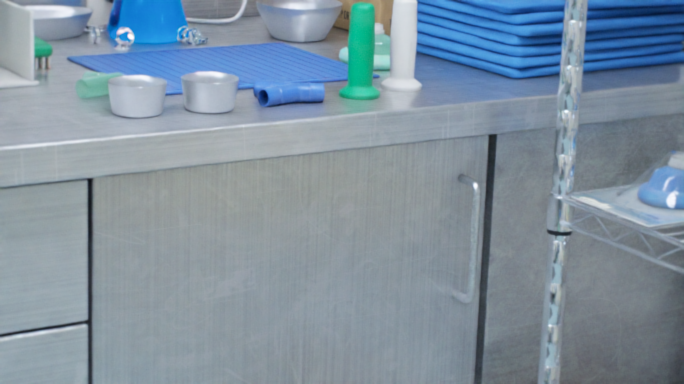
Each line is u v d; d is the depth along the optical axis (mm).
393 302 1910
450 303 1956
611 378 2130
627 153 2053
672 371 2187
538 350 2052
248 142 1726
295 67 2014
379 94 1875
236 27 2308
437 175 1901
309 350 1864
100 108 1767
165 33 2156
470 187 1930
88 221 1692
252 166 1767
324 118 1769
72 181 1661
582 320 2079
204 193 1744
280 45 2158
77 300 1695
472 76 2021
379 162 1854
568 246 1882
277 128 1741
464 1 2067
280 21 2193
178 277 1751
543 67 2034
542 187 1993
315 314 1856
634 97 1996
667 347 2171
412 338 1938
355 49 1855
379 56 2034
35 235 1653
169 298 1752
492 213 1961
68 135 1641
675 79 2052
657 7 2125
